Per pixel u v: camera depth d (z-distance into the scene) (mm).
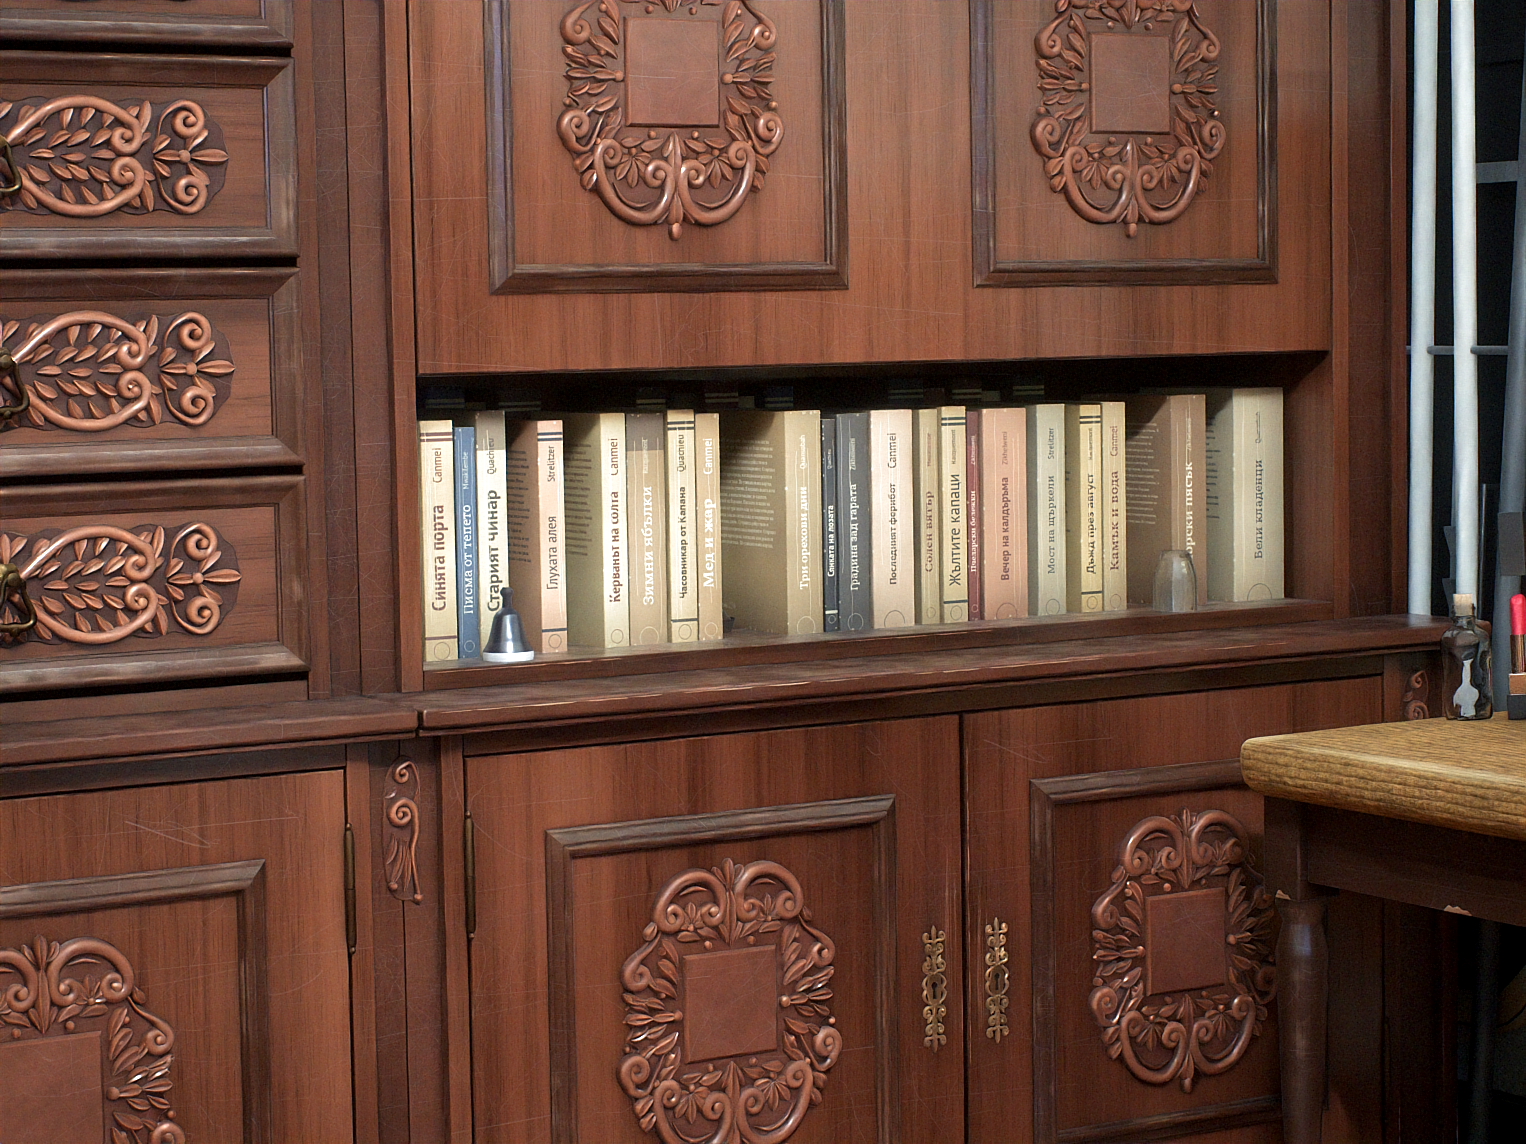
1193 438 2917
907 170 2685
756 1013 2576
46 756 2252
